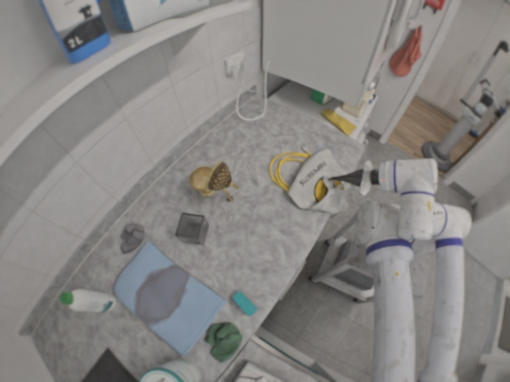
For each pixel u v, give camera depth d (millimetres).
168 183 772
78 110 389
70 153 424
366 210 655
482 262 1355
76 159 449
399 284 466
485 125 2125
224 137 893
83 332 463
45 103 176
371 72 678
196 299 553
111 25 333
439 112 2596
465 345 1025
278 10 649
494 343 953
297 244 657
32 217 376
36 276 429
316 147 867
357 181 628
